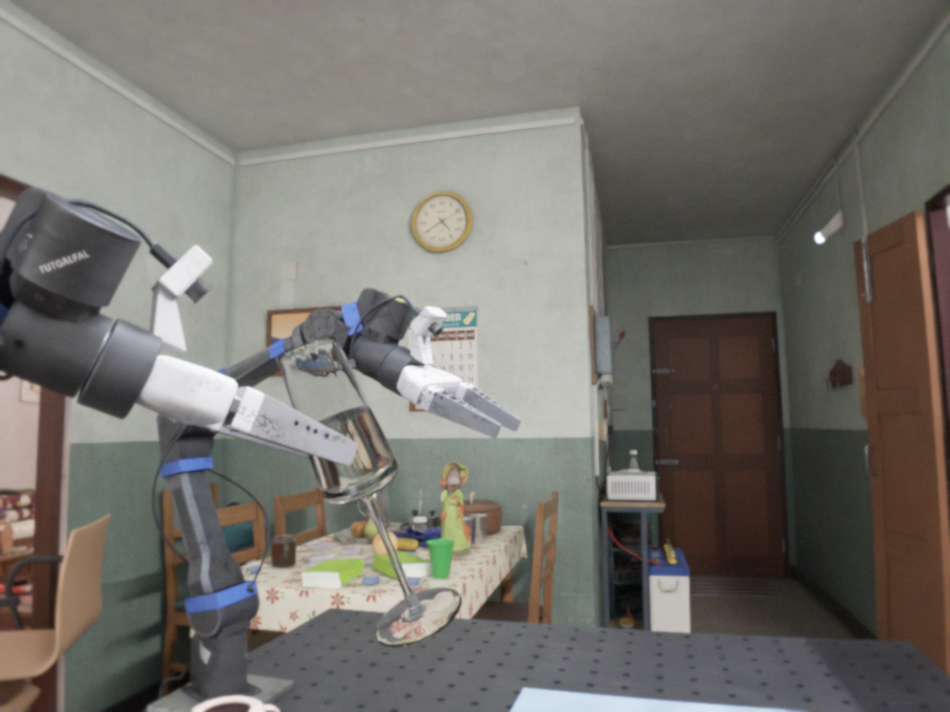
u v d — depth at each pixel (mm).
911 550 2440
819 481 4057
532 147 2971
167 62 2499
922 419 2377
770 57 2513
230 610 866
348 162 3199
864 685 890
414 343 799
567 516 2756
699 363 5017
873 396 2711
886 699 839
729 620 3743
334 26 2304
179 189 2930
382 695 904
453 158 3062
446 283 3003
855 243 2832
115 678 2428
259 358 885
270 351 876
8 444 5252
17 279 350
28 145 2149
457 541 2168
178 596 2661
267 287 3237
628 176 3788
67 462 2284
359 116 3007
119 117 2570
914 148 2490
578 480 2760
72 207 358
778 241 4906
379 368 804
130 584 2541
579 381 2804
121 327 386
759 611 3900
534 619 2205
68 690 2210
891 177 2738
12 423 5299
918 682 887
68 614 1744
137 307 2652
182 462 913
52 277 347
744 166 3631
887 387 2621
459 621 1255
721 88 2763
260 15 2225
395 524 2865
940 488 2280
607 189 4002
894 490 2571
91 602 1947
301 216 3232
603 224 4716
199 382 380
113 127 2538
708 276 5071
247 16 2227
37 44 2181
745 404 4901
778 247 4962
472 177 3028
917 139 2457
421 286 3032
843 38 2368
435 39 2399
